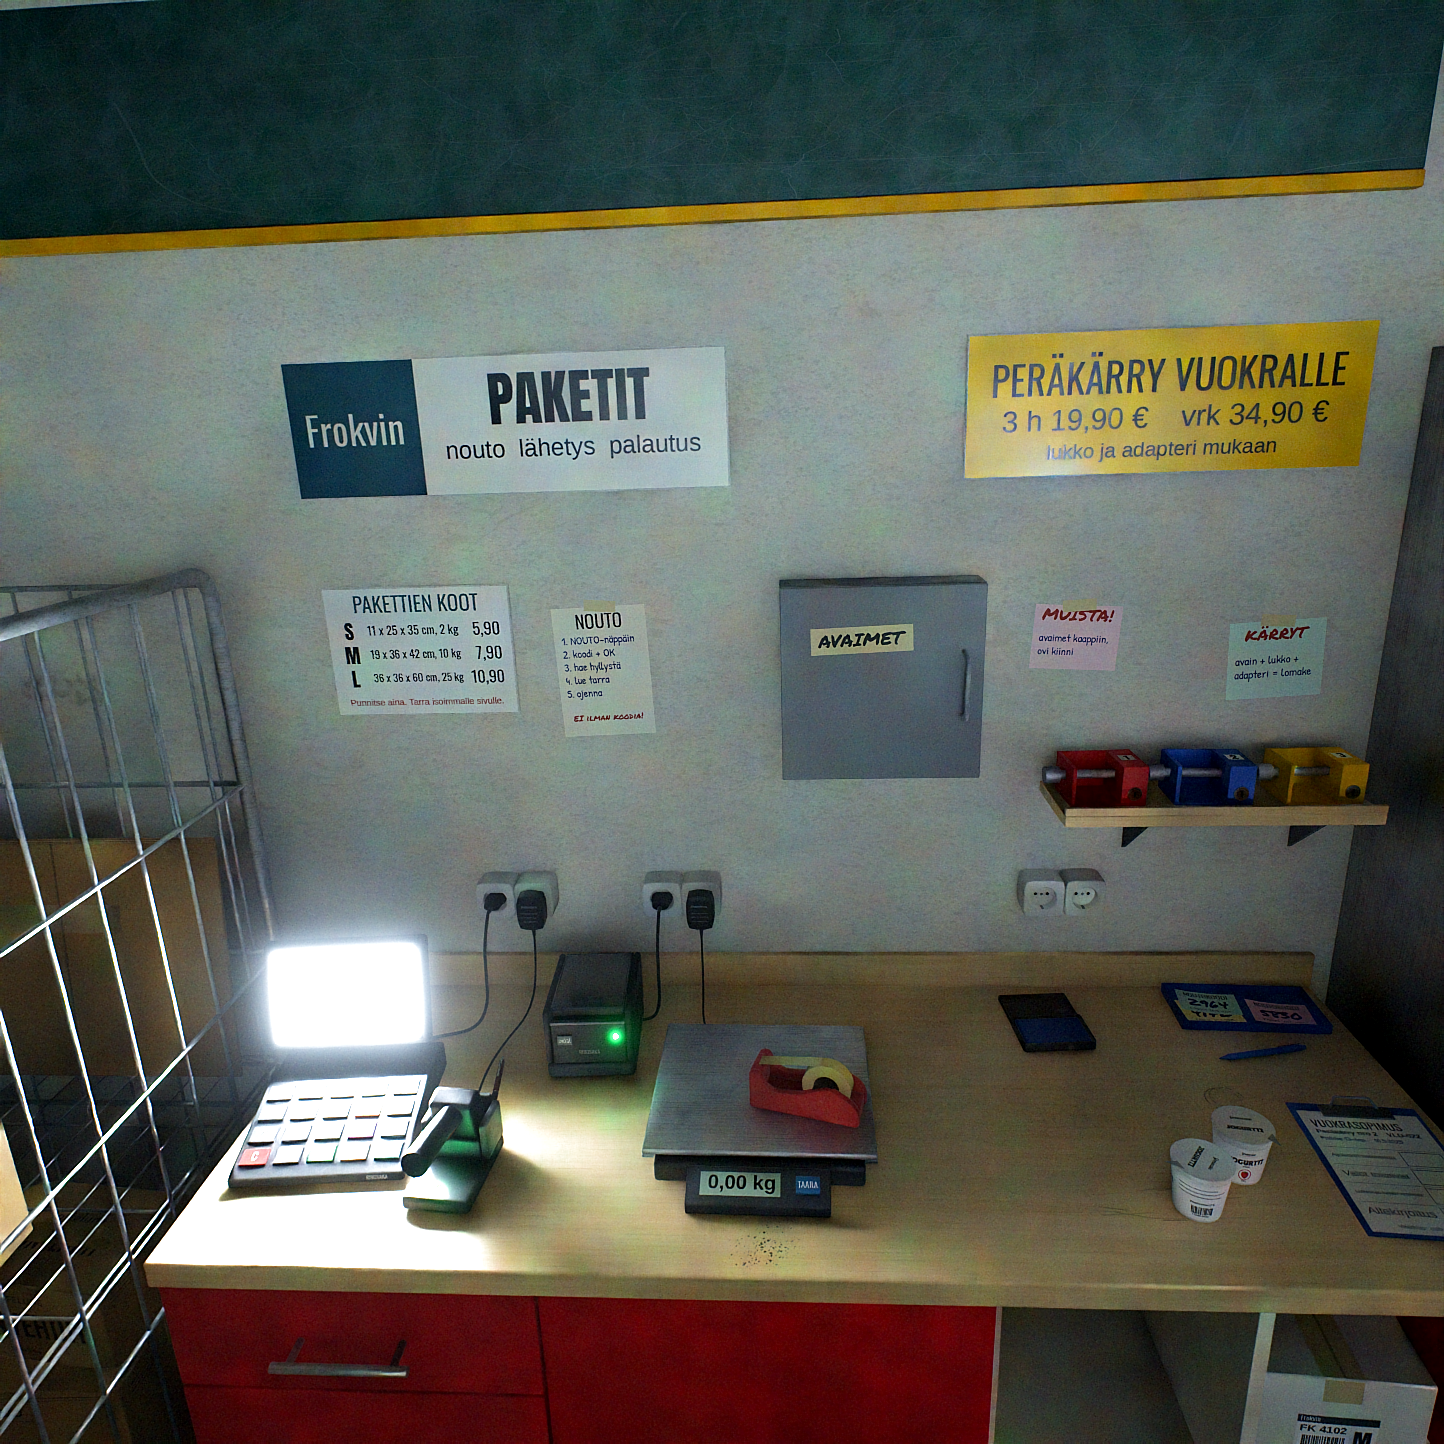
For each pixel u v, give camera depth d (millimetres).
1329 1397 1255
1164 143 1304
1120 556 1479
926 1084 1447
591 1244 1187
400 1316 1196
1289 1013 1575
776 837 1645
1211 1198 1168
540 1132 1378
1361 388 1385
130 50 1344
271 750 1652
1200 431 1414
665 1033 1589
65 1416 1513
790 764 1524
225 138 1369
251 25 1326
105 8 1331
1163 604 1496
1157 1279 1113
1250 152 1301
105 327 1469
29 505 1555
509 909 1662
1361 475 1427
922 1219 1206
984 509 1471
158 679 1627
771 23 1291
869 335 1411
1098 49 1278
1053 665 1530
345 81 1339
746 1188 1229
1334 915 1627
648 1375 1200
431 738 1629
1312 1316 1334
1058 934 1666
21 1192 1311
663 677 1576
